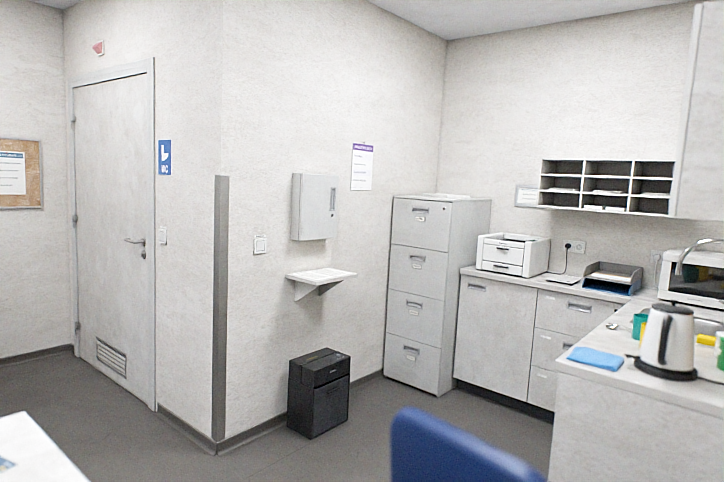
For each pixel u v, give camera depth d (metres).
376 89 3.174
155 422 2.806
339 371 2.812
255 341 2.631
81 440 2.586
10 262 3.417
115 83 3.012
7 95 3.290
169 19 2.552
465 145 3.716
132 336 3.079
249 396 2.644
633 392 1.498
